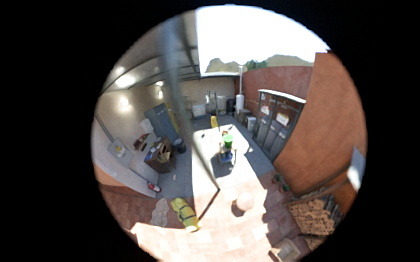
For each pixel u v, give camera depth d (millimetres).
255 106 2978
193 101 4048
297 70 818
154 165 1420
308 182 854
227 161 1917
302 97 1056
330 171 456
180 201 1048
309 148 864
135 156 950
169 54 122
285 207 1034
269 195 1346
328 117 451
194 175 1814
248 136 3069
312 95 582
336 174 325
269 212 1043
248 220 983
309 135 835
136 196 859
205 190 1522
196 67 1251
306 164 935
